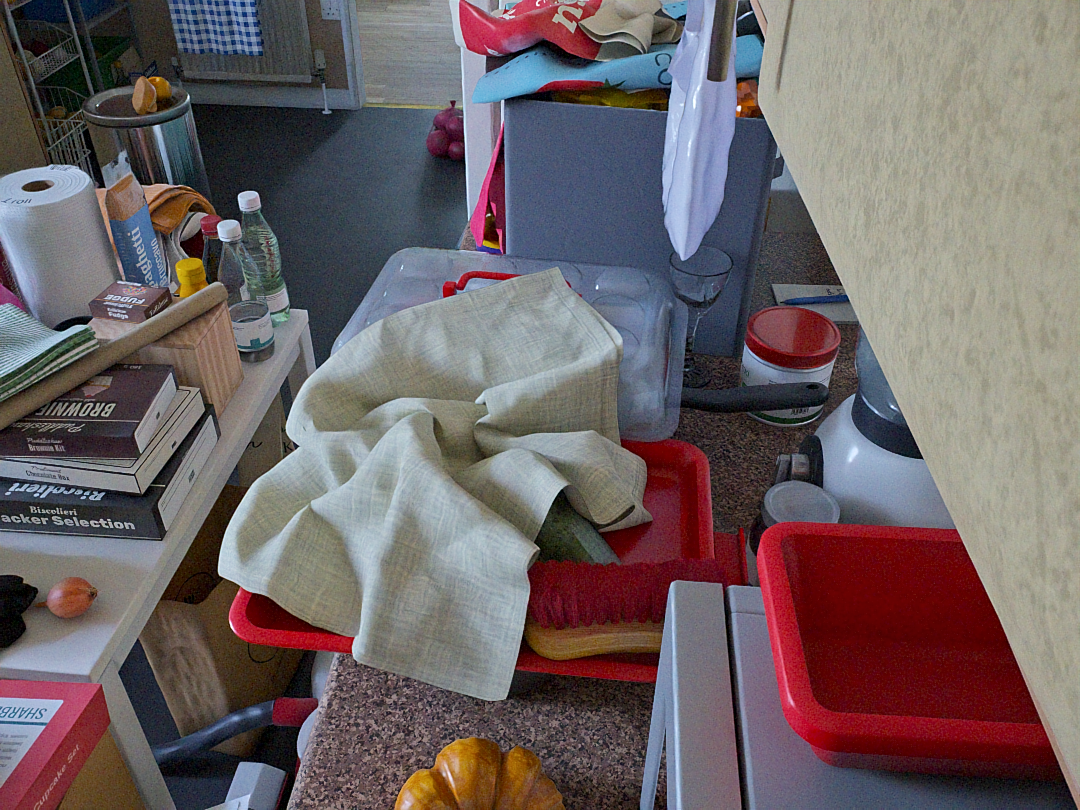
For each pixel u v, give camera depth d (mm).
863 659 490
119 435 1100
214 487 1286
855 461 815
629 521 768
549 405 804
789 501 793
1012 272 207
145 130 2694
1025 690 476
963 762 422
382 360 844
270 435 1964
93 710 945
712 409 978
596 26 1050
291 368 1615
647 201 1072
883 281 289
